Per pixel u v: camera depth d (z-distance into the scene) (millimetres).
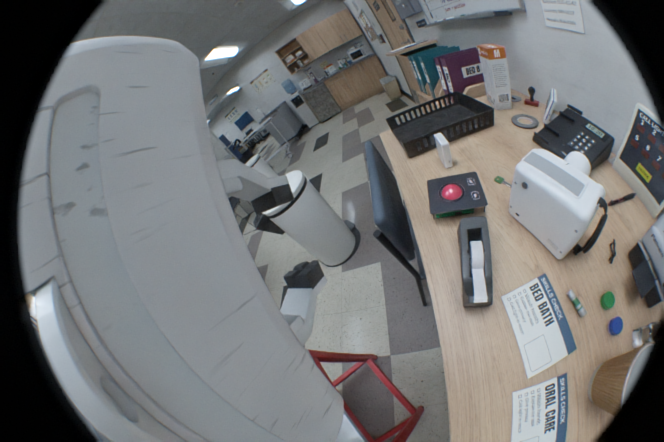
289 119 4020
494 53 332
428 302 940
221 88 3586
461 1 378
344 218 1707
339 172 2253
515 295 222
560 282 180
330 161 2573
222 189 53
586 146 193
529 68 348
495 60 350
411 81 2044
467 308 262
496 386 159
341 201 1881
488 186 366
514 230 282
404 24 1079
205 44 1488
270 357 52
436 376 677
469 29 506
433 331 830
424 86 987
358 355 731
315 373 68
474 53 491
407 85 2385
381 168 588
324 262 1416
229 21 1357
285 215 1004
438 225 386
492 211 331
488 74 426
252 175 74
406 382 726
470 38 554
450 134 495
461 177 372
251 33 2194
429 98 973
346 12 2356
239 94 6628
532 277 219
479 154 431
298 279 98
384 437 492
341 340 1046
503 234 292
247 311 51
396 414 630
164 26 584
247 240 2487
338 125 3456
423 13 731
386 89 2849
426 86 970
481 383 176
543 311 177
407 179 519
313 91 3544
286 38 2911
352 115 3462
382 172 574
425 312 915
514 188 251
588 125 184
